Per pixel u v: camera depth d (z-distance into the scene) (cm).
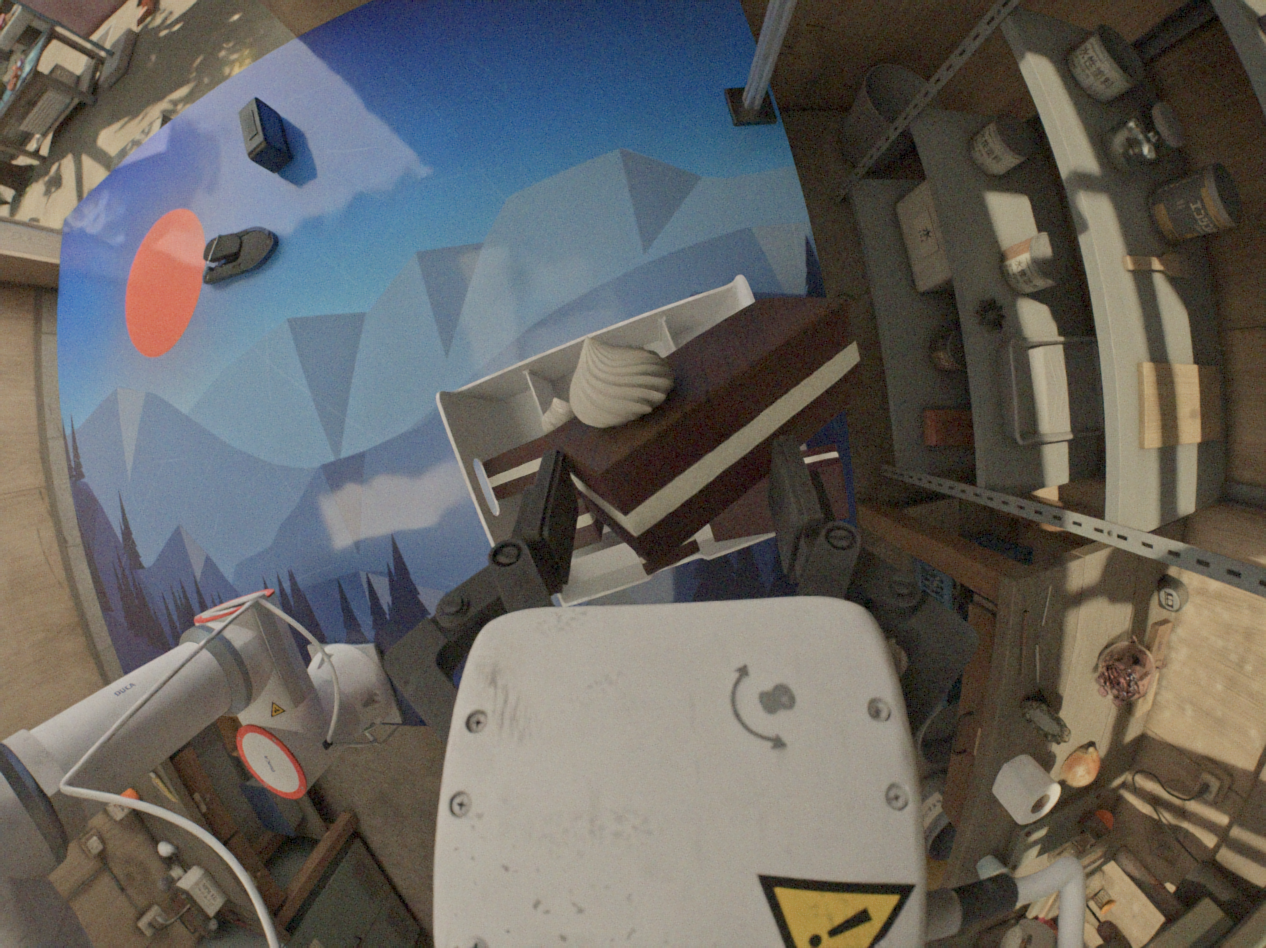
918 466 121.8
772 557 58.2
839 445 56.0
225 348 58.3
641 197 53.2
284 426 59.3
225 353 58.4
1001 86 76.1
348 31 50.4
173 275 57.1
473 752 8.2
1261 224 27.4
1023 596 60.0
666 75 50.5
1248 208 28.8
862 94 95.3
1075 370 74.6
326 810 167.5
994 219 75.8
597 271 54.7
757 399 15.4
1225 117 25.6
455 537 59.9
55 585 86.4
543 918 5.6
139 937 62.1
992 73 76.7
